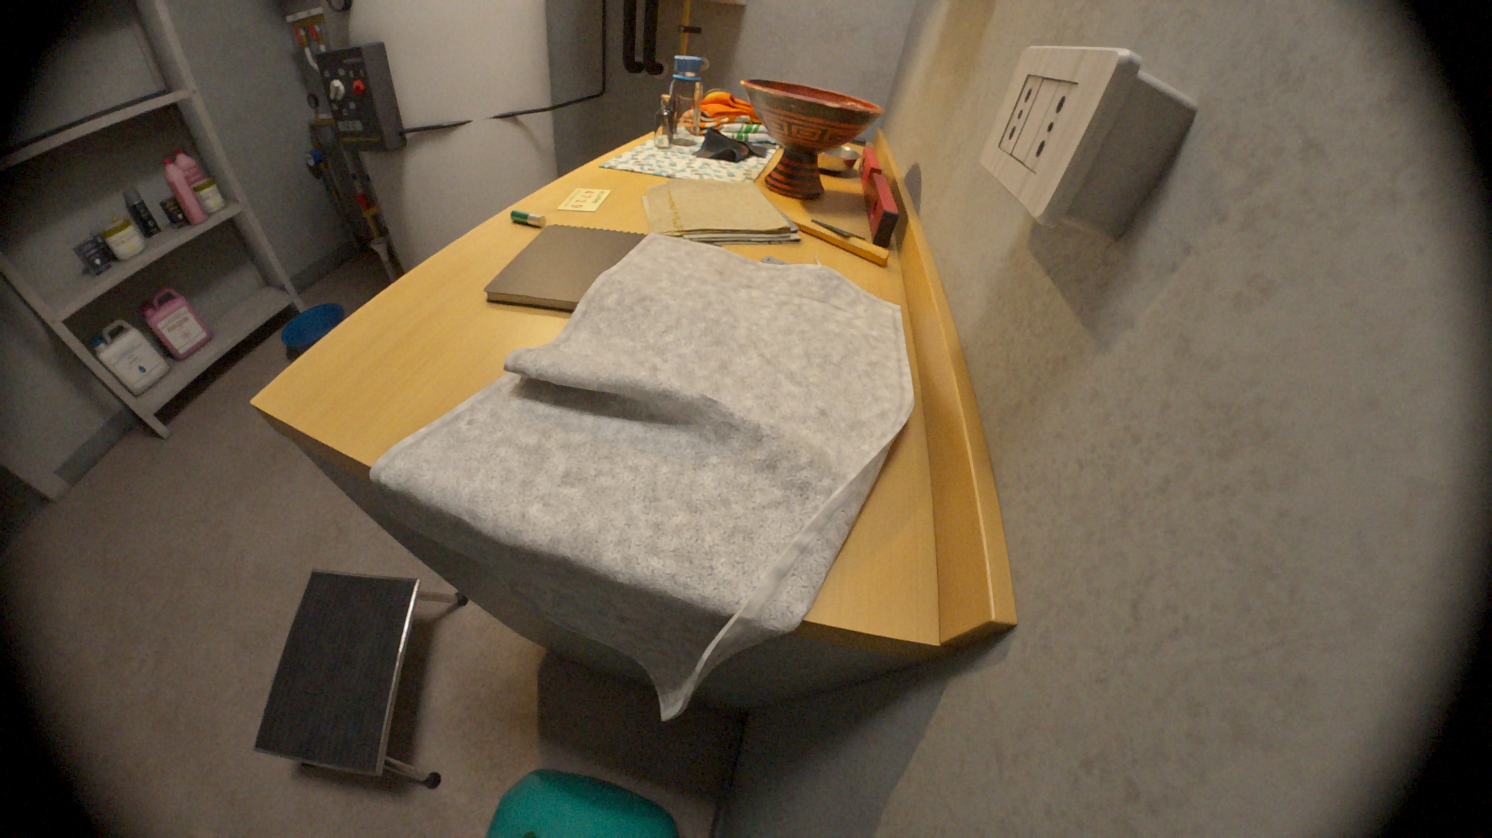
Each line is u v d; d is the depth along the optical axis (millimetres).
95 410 787
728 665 357
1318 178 61
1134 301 138
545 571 229
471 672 804
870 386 330
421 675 769
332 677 566
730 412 254
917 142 605
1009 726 140
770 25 1004
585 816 416
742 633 202
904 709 229
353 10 580
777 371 327
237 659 643
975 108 361
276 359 1333
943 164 447
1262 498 73
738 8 985
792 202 615
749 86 507
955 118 424
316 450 246
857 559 230
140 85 661
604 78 1183
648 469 250
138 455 883
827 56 1036
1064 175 139
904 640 200
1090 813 85
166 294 1003
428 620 860
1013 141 189
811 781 324
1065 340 183
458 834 566
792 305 391
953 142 420
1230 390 89
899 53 981
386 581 722
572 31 1094
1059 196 144
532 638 721
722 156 729
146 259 784
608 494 232
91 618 521
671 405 262
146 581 656
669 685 290
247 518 888
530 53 888
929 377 328
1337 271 58
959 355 301
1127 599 109
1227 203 93
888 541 240
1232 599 73
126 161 714
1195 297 107
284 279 1362
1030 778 116
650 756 756
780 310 385
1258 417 79
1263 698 55
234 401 1150
